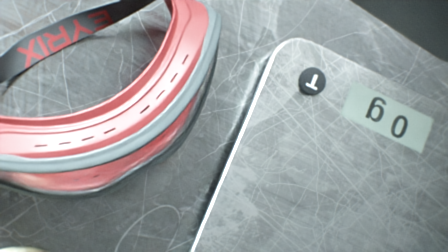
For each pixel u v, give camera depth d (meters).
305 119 0.546
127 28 0.546
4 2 0.531
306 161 0.544
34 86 0.530
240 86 0.558
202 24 0.494
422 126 0.562
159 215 0.539
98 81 0.539
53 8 0.537
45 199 0.525
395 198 0.554
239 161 0.535
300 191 0.541
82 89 0.536
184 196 0.544
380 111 0.557
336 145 0.549
